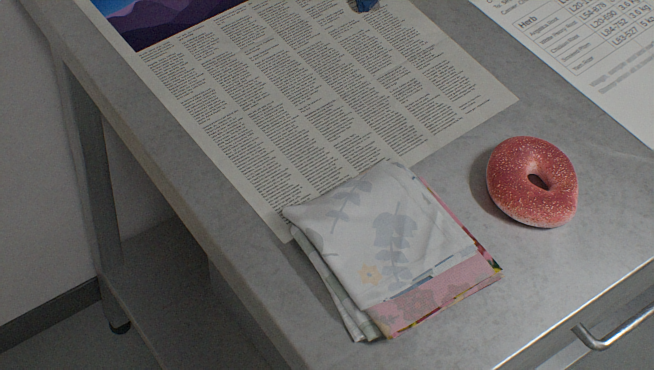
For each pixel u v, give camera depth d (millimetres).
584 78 966
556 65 973
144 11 970
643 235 857
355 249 799
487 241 839
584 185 886
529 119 928
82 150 1247
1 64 1173
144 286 1499
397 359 764
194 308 1483
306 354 760
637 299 1562
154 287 1499
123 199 1551
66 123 1238
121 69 922
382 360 762
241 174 858
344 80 937
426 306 781
